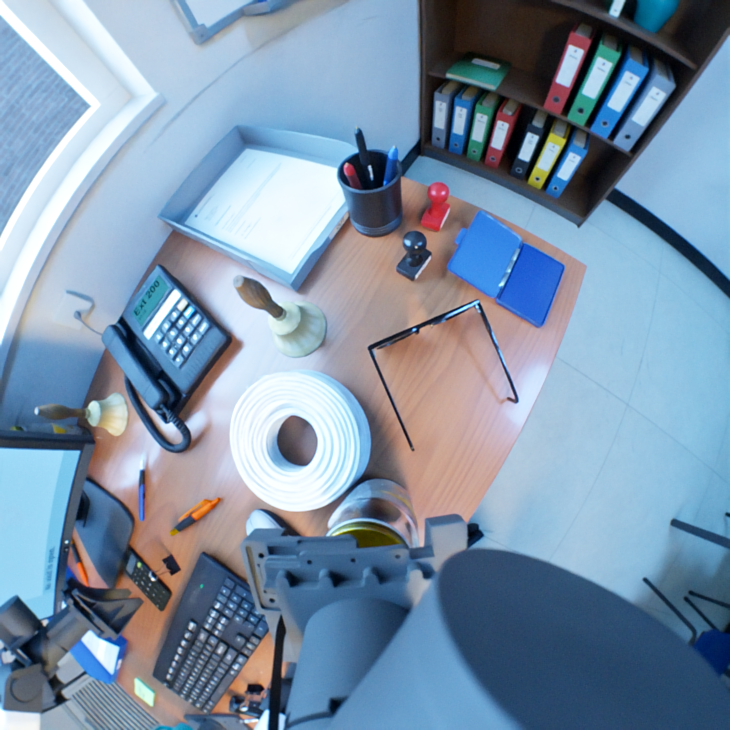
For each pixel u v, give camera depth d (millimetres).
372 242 393
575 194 1067
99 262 367
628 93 465
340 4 384
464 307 305
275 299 398
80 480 293
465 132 1040
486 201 1197
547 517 934
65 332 356
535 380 331
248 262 373
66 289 328
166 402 352
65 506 273
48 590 243
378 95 748
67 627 182
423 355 356
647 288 1015
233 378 386
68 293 327
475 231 347
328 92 582
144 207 394
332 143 383
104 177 295
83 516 371
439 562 125
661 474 867
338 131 722
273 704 57
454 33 747
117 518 363
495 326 349
